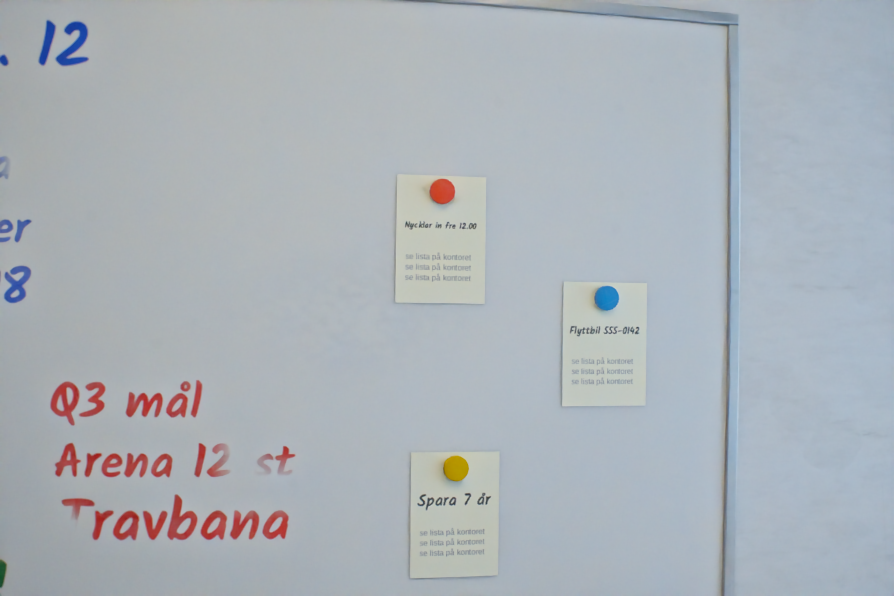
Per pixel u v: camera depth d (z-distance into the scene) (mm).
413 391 1175
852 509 1297
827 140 1296
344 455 1159
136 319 1117
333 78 1162
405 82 1178
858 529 1299
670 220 1238
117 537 1109
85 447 1104
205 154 1133
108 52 1113
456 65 1189
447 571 1178
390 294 1172
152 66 1123
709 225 1248
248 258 1141
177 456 1123
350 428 1161
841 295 1297
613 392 1219
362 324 1165
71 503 1099
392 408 1170
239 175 1140
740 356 1268
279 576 1143
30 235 1095
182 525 1123
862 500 1300
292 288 1150
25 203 1095
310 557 1150
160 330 1122
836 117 1299
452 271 1184
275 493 1144
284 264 1149
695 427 1241
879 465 1305
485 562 1187
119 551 1109
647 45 1235
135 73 1119
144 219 1120
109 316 1111
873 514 1303
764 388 1274
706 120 1249
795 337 1283
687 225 1242
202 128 1133
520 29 1205
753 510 1270
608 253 1222
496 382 1194
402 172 1176
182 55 1129
